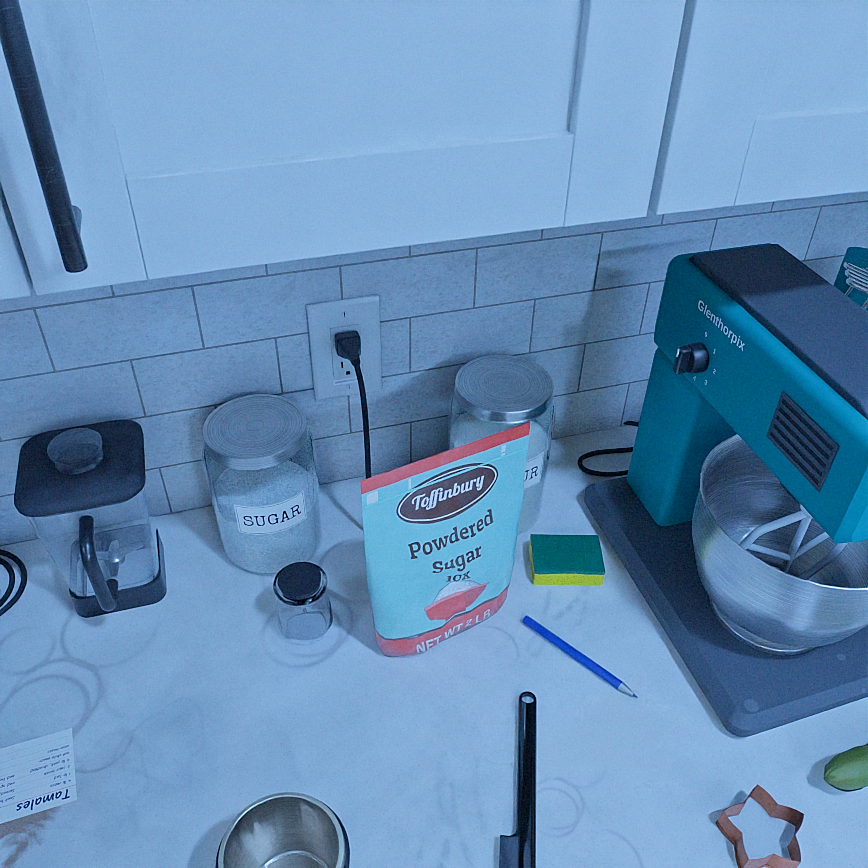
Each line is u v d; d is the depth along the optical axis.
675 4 0.446
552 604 0.894
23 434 0.860
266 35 0.402
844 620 0.705
